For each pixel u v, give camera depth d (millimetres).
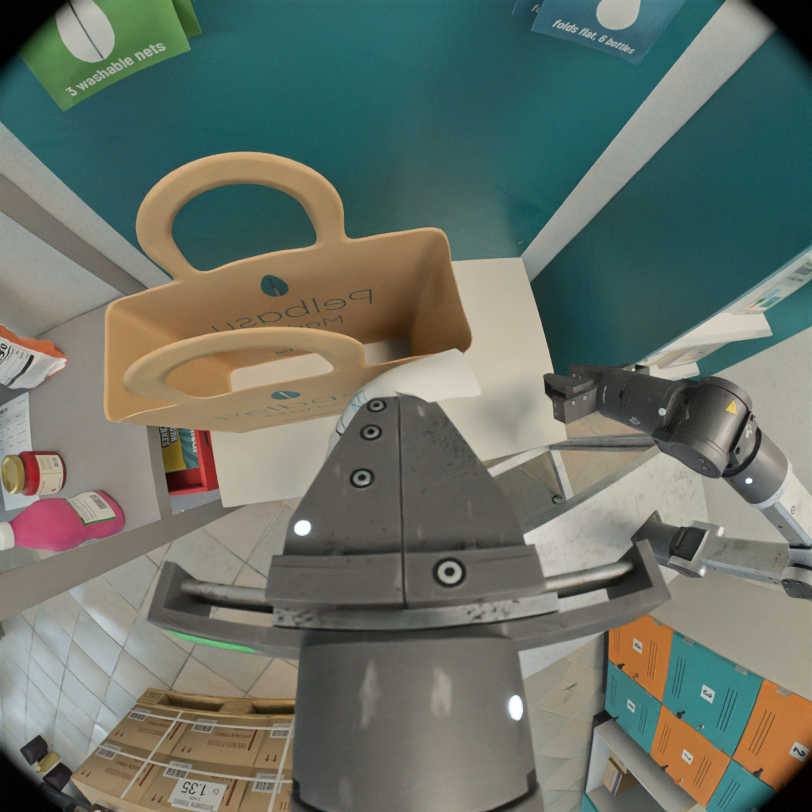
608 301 499
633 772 773
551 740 1242
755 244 212
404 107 229
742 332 593
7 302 264
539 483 1370
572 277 582
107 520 335
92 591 1088
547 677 1283
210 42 117
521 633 66
